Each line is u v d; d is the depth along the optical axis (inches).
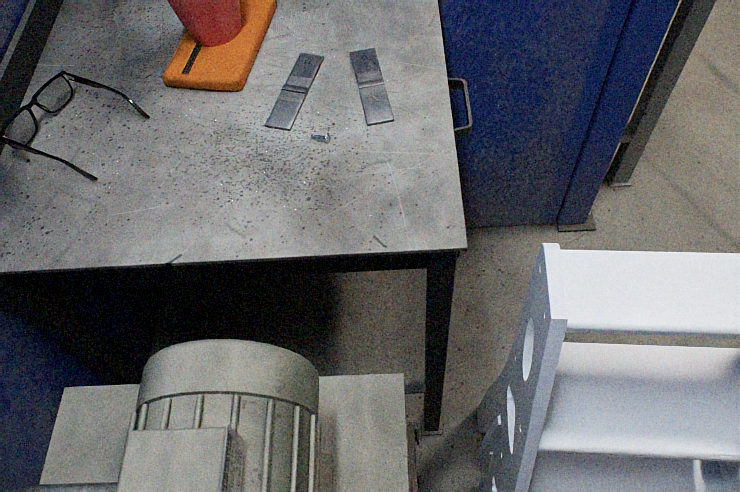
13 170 32.07
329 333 50.23
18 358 34.77
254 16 35.94
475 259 66.81
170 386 20.65
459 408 58.10
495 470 41.91
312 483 21.05
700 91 77.68
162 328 51.62
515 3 43.45
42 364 37.03
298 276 53.39
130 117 33.57
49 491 17.72
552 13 44.24
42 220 30.10
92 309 43.31
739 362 32.15
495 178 61.05
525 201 64.59
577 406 31.53
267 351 21.54
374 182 29.85
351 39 35.72
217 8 32.39
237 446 18.56
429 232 28.04
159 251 28.58
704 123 74.79
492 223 68.15
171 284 53.91
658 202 69.06
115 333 46.56
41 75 36.03
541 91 50.89
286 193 29.89
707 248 65.42
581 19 44.73
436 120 31.76
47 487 17.88
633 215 68.37
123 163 31.76
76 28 38.22
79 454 27.63
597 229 67.72
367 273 53.04
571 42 46.54
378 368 48.28
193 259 28.20
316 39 35.95
